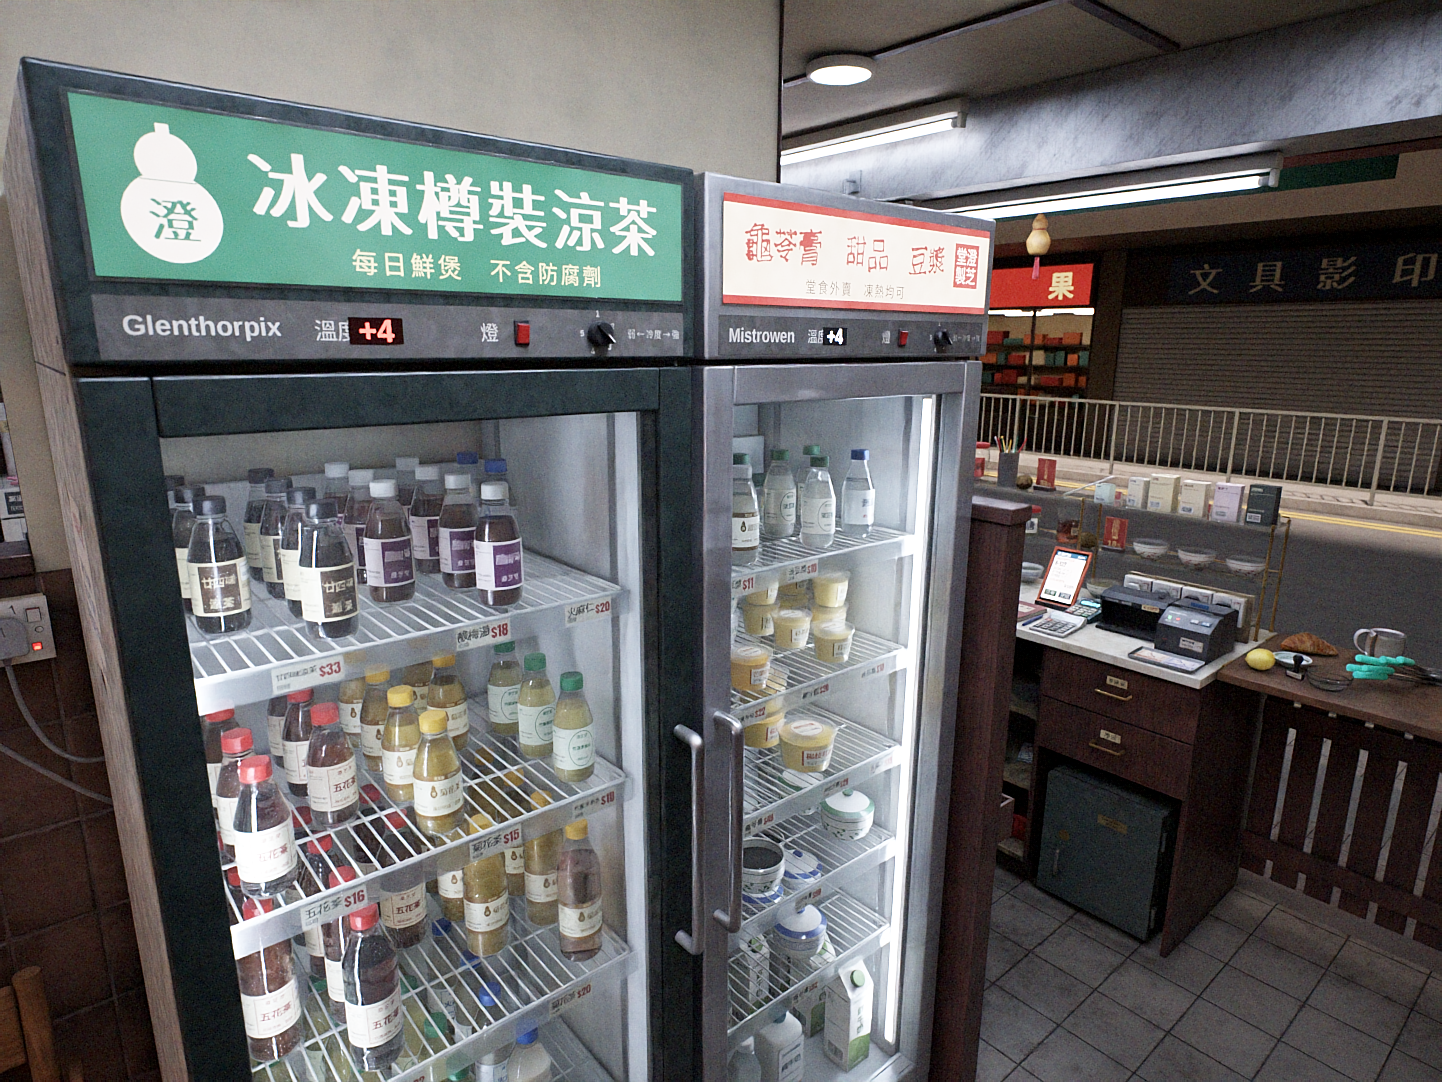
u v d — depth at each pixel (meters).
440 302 0.835
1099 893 2.667
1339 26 2.158
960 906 1.705
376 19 1.308
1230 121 2.370
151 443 0.706
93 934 1.283
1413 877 2.465
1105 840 2.625
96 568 0.768
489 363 0.944
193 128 0.679
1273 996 2.392
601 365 1.037
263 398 0.753
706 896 1.246
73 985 1.278
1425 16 2.033
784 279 1.117
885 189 3.275
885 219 1.222
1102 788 2.640
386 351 0.810
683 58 1.671
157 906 0.826
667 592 1.094
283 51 1.237
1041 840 2.799
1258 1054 2.196
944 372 1.391
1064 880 2.755
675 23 1.646
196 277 0.699
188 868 0.783
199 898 0.794
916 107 3.006
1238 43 2.329
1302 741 2.633
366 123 0.764
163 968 0.876
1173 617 2.474
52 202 0.635
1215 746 2.482
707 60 1.708
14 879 1.206
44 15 1.065
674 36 1.650
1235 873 2.856
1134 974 2.472
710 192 1.020
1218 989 2.417
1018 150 2.848
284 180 0.727
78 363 0.663
